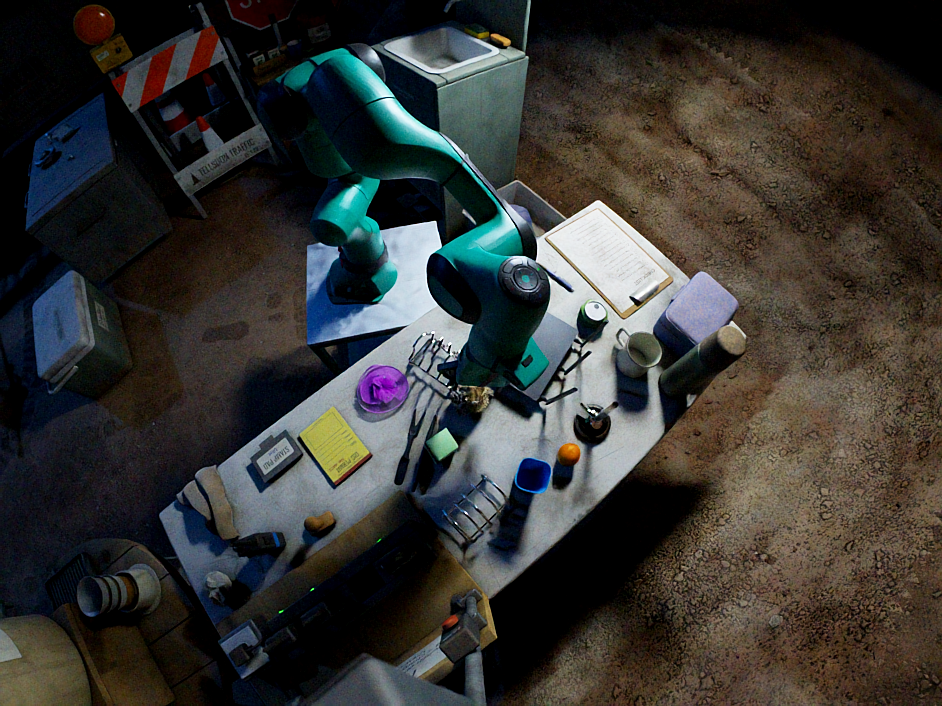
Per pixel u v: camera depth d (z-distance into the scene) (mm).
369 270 1021
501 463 818
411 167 496
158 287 1862
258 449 817
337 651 643
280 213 2049
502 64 1202
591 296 979
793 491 968
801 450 1059
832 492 863
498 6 1135
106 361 1502
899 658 363
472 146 1470
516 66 1244
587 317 912
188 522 743
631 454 825
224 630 641
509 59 1197
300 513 767
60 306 1385
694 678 690
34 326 1343
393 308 1109
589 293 983
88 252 1589
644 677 769
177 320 1778
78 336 1321
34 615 474
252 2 1508
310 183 2141
